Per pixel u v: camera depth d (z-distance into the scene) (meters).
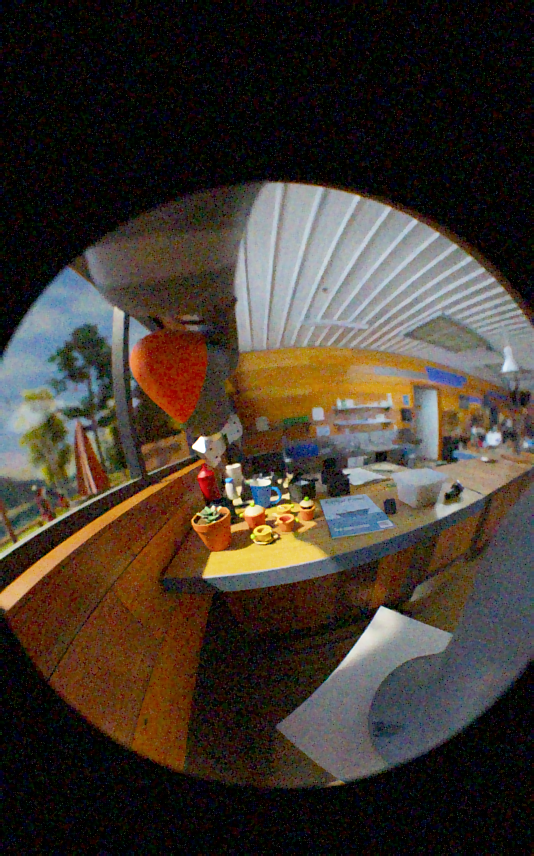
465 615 0.080
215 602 0.691
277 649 0.912
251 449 3.524
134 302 0.064
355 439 3.686
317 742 0.097
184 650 0.352
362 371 3.247
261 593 0.778
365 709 0.138
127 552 0.301
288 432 3.505
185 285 0.070
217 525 0.458
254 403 3.262
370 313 1.741
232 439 0.393
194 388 0.209
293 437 3.545
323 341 2.806
